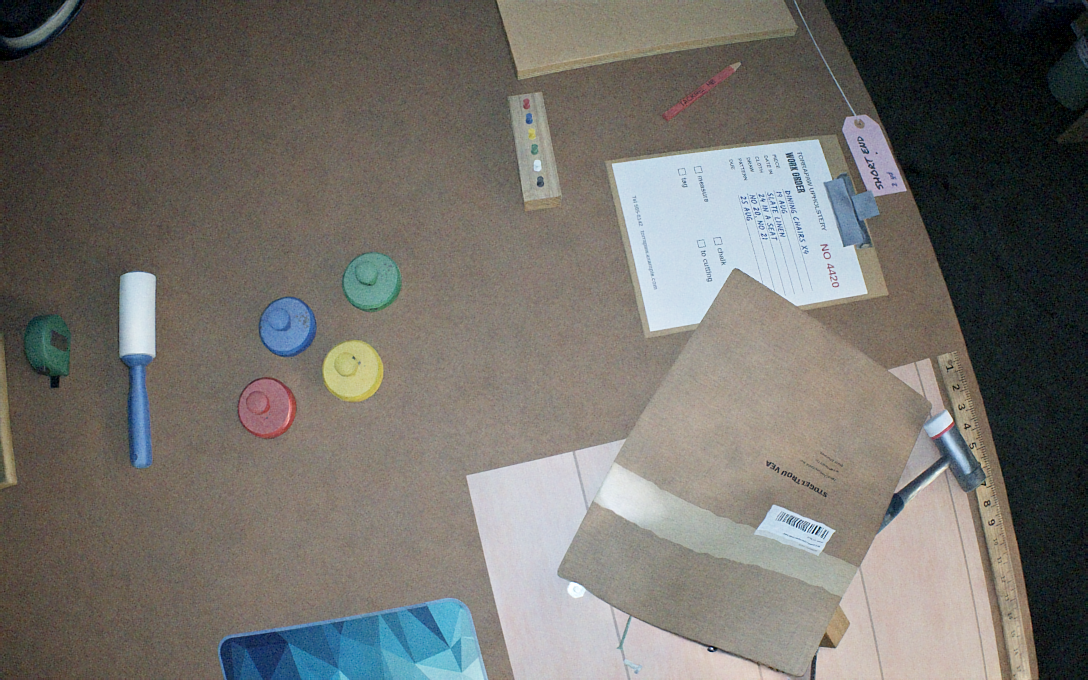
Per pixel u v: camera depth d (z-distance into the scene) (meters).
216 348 0.893
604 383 0.886
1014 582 0.817
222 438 0.864
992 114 2.026
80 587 0.811
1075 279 1.891
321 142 0.964
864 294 0.913
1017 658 0.790
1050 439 1.770
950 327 0.907
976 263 1.896
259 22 1.019
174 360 0.888
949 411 0.879
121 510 0.838
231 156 0.960
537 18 0.992
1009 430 1.777
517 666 0.803
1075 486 1.736
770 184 0.948
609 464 0.862
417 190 0.946
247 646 0.800
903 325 0.907
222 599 0.815
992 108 2.032
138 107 0.984
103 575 0.816
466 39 1.006
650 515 0.840
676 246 0.925
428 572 0.830
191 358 0.889
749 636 0.700
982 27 2.118
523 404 0.879
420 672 0.798
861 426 0.868
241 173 0.953
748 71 0.998
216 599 0.815
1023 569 1.682
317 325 0.901
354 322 0.902
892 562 0.831
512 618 0.817
